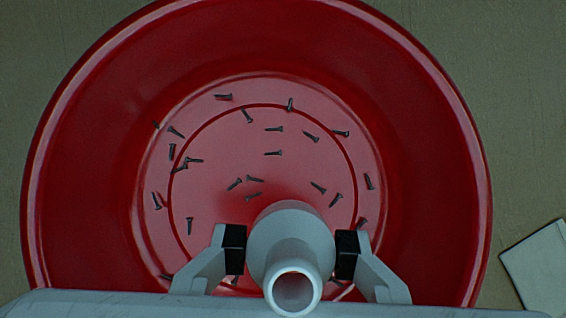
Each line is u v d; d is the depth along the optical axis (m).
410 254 0.409
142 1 0.452
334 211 0.455
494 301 0.468
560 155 0.478
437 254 0.368
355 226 0.458
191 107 0.450
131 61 0.338
